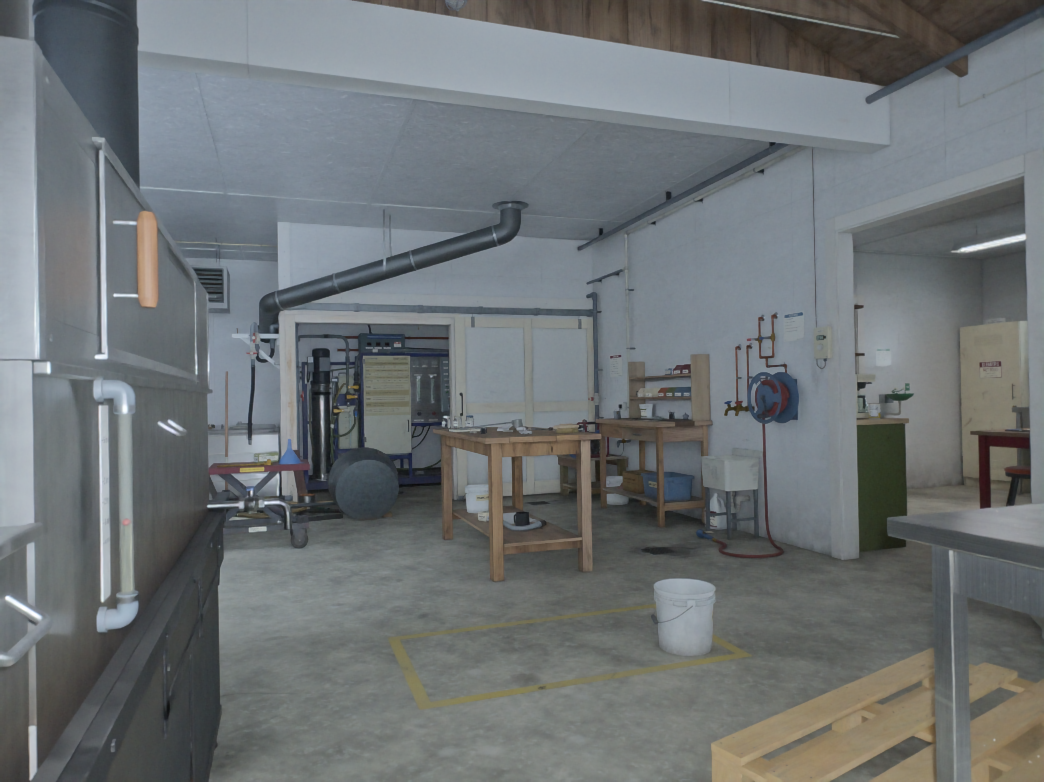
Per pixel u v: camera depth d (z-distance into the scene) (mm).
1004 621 3303
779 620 3377
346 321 7240
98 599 906
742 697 2530
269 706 2527
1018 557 1074
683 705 2474
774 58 3954
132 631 1101
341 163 5349
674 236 6468
